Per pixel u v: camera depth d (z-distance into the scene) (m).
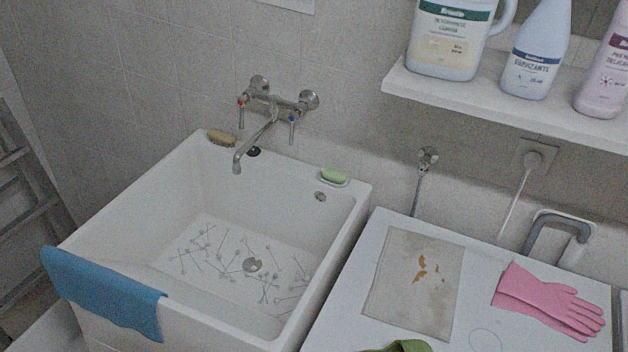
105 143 1.817
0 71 1.746
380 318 1.094
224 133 1.477
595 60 0.822
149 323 1.120
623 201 1.133
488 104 0.871
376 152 1.332
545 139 1.120
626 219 1.156
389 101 1.223
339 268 1.297
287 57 1.271
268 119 1.423
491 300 1.155
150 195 1.393
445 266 1.220
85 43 1.548
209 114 1.510
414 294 1.150
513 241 1.323
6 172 1.889
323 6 1.148
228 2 1.248
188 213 1.616
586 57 0.988
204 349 1.098
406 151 1.290
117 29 1.458
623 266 1.233
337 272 1.288
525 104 0.878
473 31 0.858
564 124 0.836
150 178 1.368
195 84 1.460
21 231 2.038
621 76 0.802
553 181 1.173
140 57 1.487
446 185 1.303
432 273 1.201
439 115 1.190
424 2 0.860
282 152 1.478
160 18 1.368
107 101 1.671
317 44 1.212
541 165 1.152
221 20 1.288
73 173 2.026
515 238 1.314
